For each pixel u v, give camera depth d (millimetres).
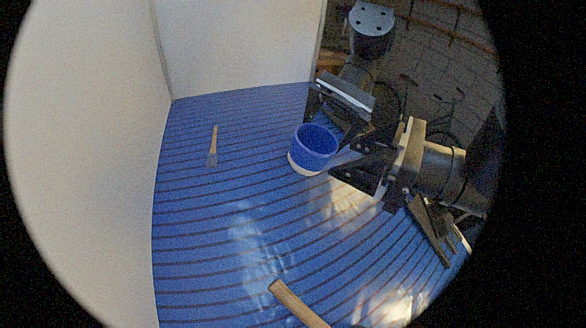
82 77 166
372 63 198
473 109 636
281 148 541
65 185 105
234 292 208
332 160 494
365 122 189
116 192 220
